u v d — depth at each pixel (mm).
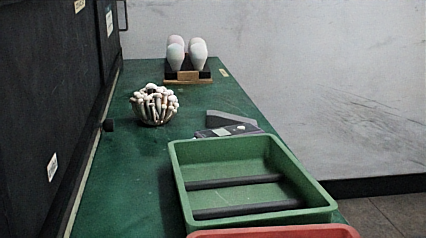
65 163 647
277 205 637
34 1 526
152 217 635
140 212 648
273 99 1960
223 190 703
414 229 1933
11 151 415
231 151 796
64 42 690
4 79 407
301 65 1926
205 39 1821
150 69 1584
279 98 1963
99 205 668
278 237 509
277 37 1866
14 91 434
